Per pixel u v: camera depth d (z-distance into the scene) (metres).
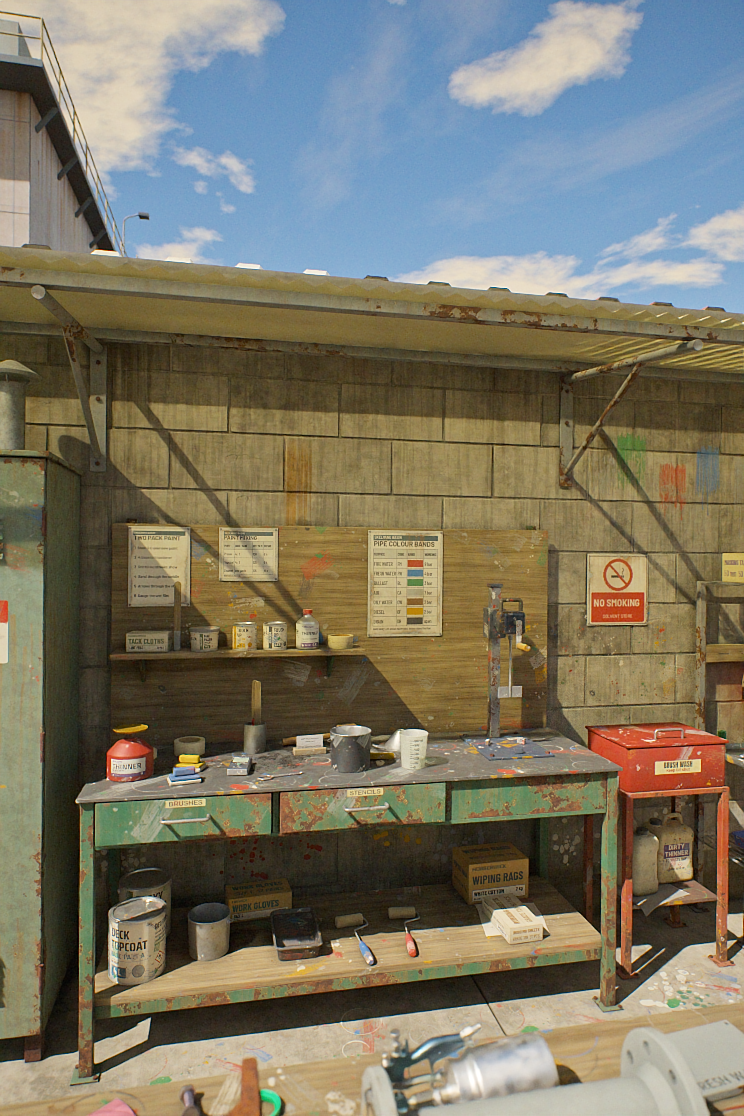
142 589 2.743
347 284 2.731
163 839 2.199
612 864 2.531
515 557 3.067
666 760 2.765
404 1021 2.450
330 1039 2.356
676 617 3.281
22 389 2.508
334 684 2.905
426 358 2.917
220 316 2.472
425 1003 2.550
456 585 3.012
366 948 2.443
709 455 3.309
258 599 2.840
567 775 2.499
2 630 2.180
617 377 3.212
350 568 2.917
